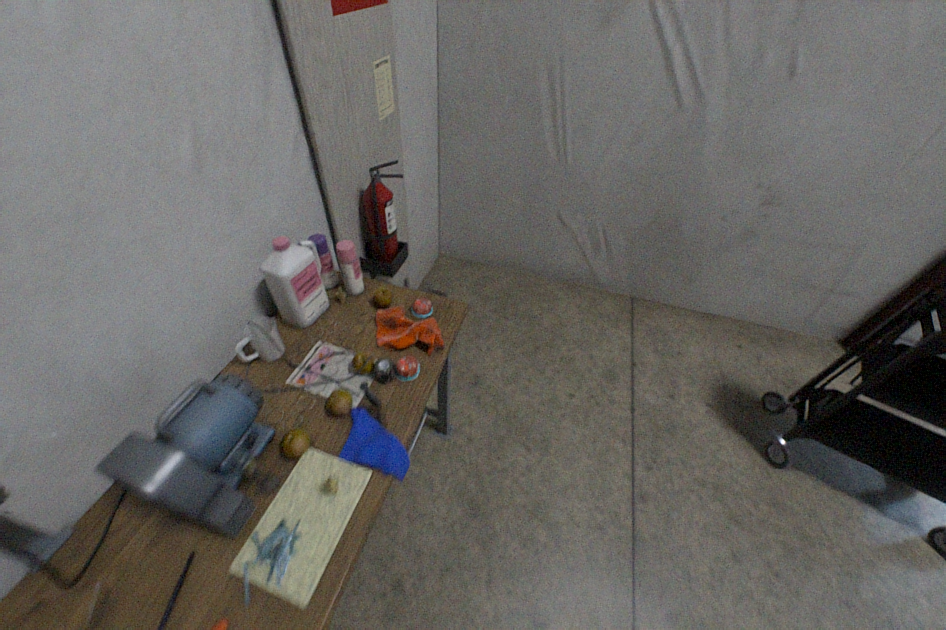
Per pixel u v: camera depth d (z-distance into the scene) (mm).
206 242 977
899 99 1604
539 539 1608
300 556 762
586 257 2638
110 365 823
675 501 1727
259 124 1044
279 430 960
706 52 1703
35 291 670
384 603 1445
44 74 614
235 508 750
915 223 1883
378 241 1634
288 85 1110
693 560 1563
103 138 711
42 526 774
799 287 2294
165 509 824
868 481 1807
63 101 644
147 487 652
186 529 797
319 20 1105
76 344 751
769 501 1734
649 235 2378
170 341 947
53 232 675
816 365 2304
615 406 2076
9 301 640
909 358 1309
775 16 1557
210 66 871
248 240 1109
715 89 1781
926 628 1418
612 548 1589
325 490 853
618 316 2578
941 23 1429
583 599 1464
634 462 1854
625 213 2332
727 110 1819
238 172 1017
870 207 1900
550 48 1880
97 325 779
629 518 1673
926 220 1860
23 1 572
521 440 1926
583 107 2010
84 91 667
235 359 1118
